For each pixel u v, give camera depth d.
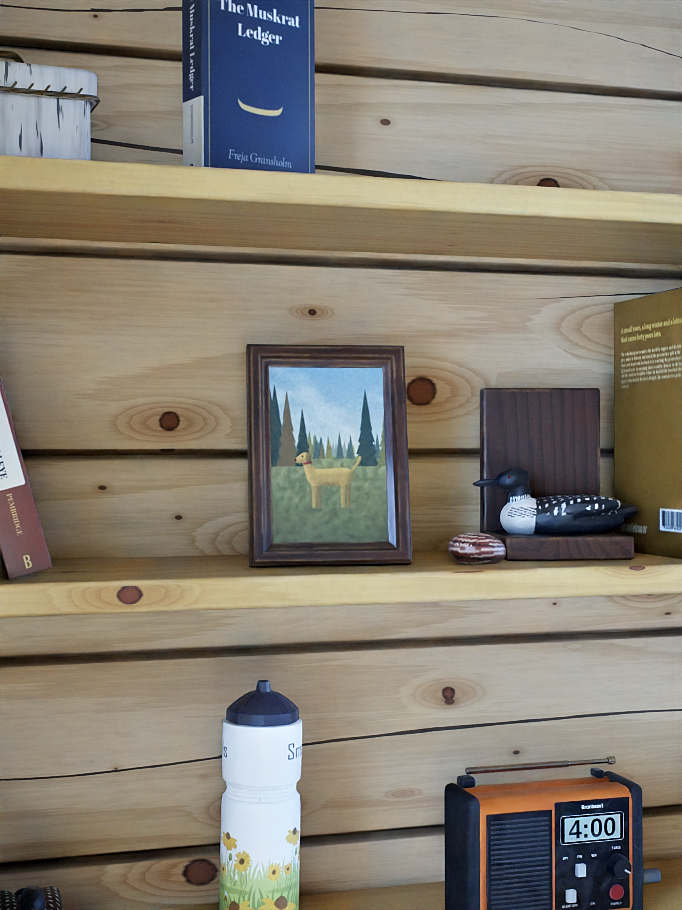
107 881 1.196
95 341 1.179
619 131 1.329
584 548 1.129
